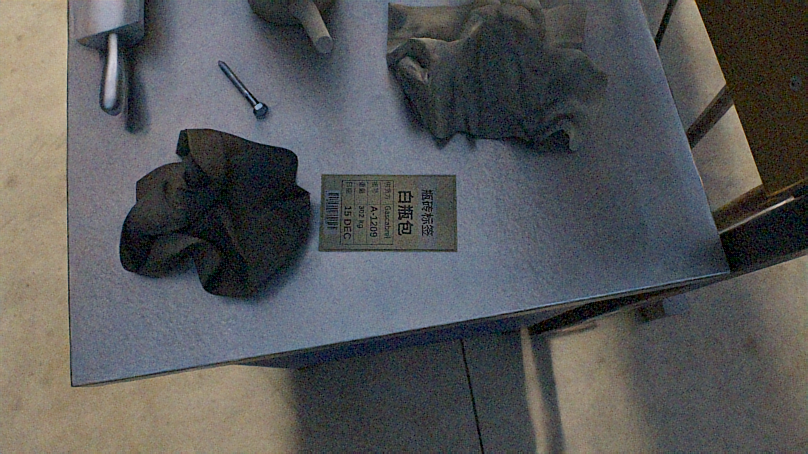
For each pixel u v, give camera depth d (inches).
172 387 50.40
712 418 49.47
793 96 14.07
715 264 19.66
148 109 21.34
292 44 22.05
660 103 21.33
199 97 21.46
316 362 44.32
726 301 52.26
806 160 14.00
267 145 20.85
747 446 48.80
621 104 21.32
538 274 19.59
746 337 51.36
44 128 57.28
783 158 14.81
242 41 22.10
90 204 20.33
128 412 49.81
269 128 21.10
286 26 22.28
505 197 20.34
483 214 20.17
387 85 21.55
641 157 20.74
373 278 19.58
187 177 19.64
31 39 60.15
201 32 22.23
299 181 20.53
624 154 20.77
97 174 20.64
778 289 52.54
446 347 51.29
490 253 19.80
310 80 21.63
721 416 49.51
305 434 49.32
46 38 60.16
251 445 49.08
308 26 15.81
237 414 49.77
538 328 48.32
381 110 21.27
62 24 60.62
